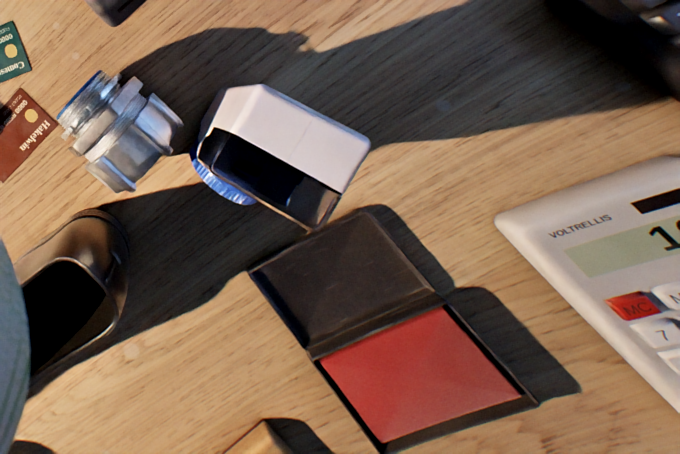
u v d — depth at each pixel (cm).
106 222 31.7
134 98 27.0
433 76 28.6
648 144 26.9
